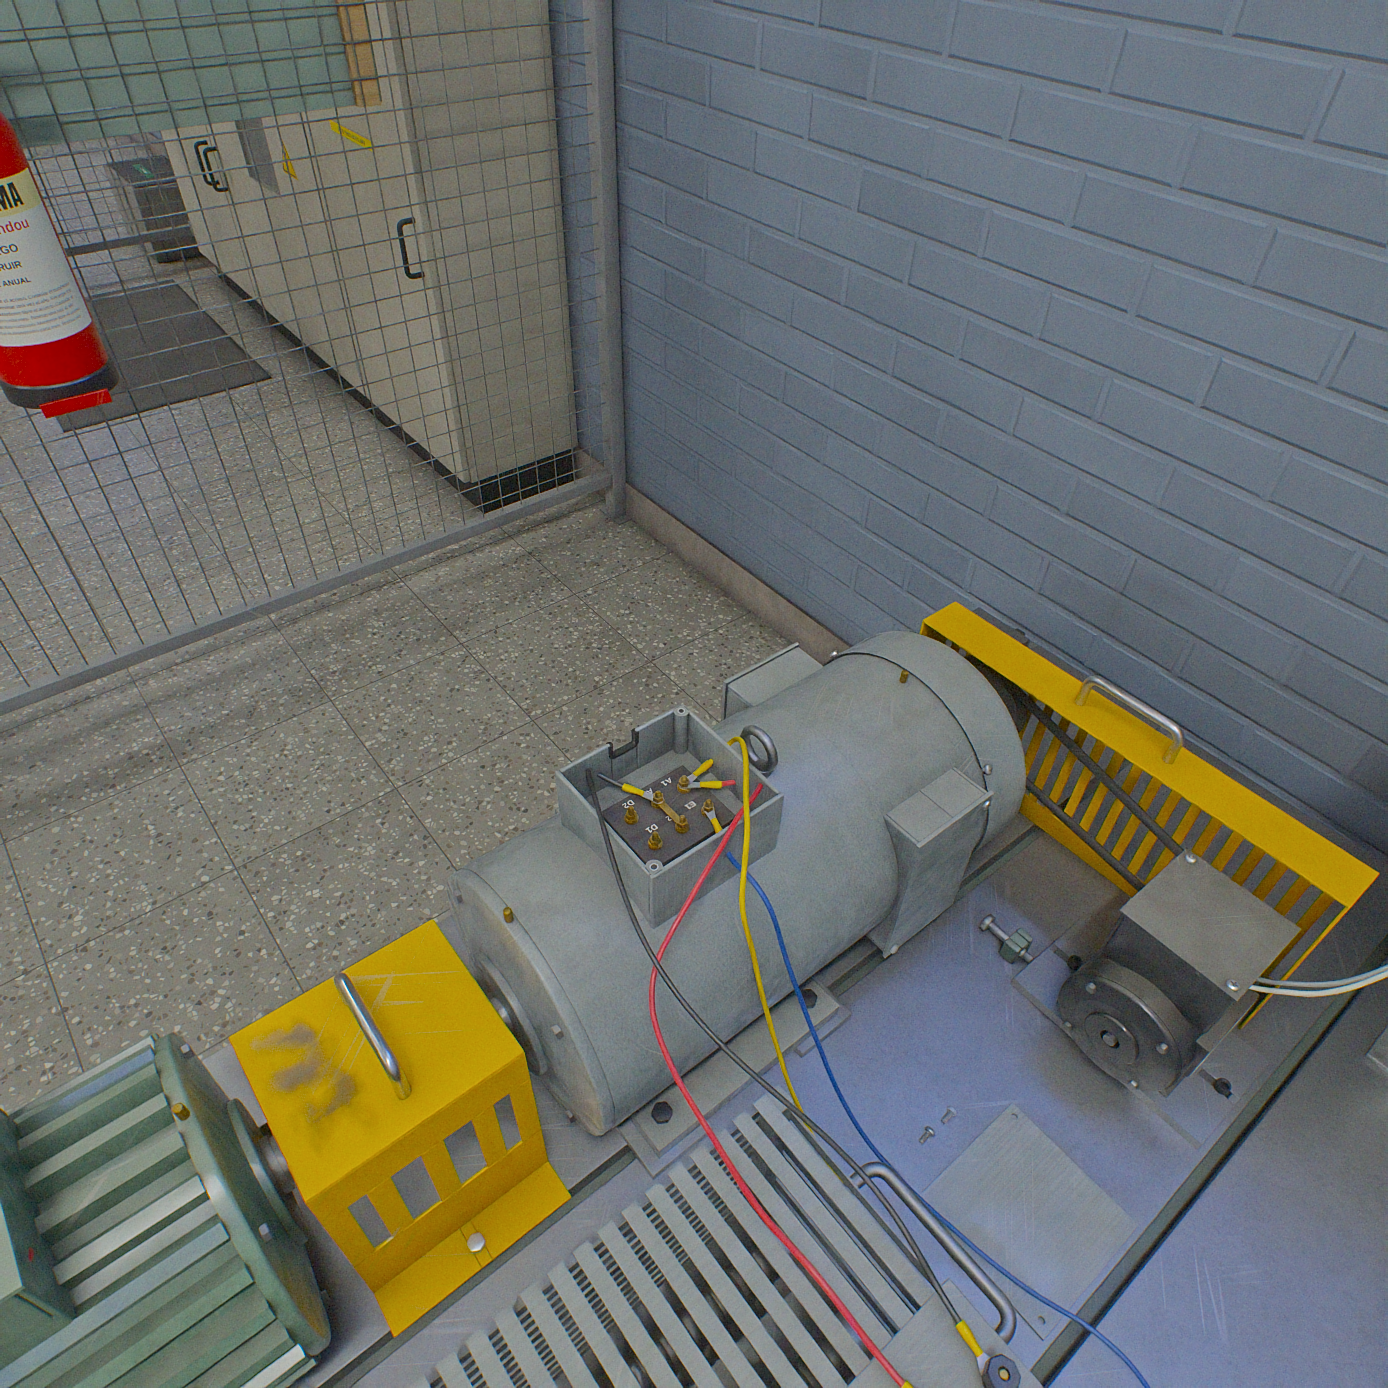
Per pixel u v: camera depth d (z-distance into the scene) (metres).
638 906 0.722
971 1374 0.527
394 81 1.787
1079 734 1.012
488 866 0.756
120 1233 0.547
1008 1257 0.784
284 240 2.670
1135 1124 0.871
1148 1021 0.810
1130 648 1.436
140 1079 0.611
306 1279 0.641
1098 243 1.216
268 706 1.930
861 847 0.817
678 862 0.685
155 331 3.196
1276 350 1.105
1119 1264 0.807
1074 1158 0.847
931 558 1.684
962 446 1.525
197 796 1.755
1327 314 1.050
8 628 2.080
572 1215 0.801
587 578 2.274
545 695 1.977
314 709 1.927
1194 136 1.079
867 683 0.905
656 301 1.999
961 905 1.038
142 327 3.216
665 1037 0.722
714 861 0.691
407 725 1.903
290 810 1.737
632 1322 0.540
